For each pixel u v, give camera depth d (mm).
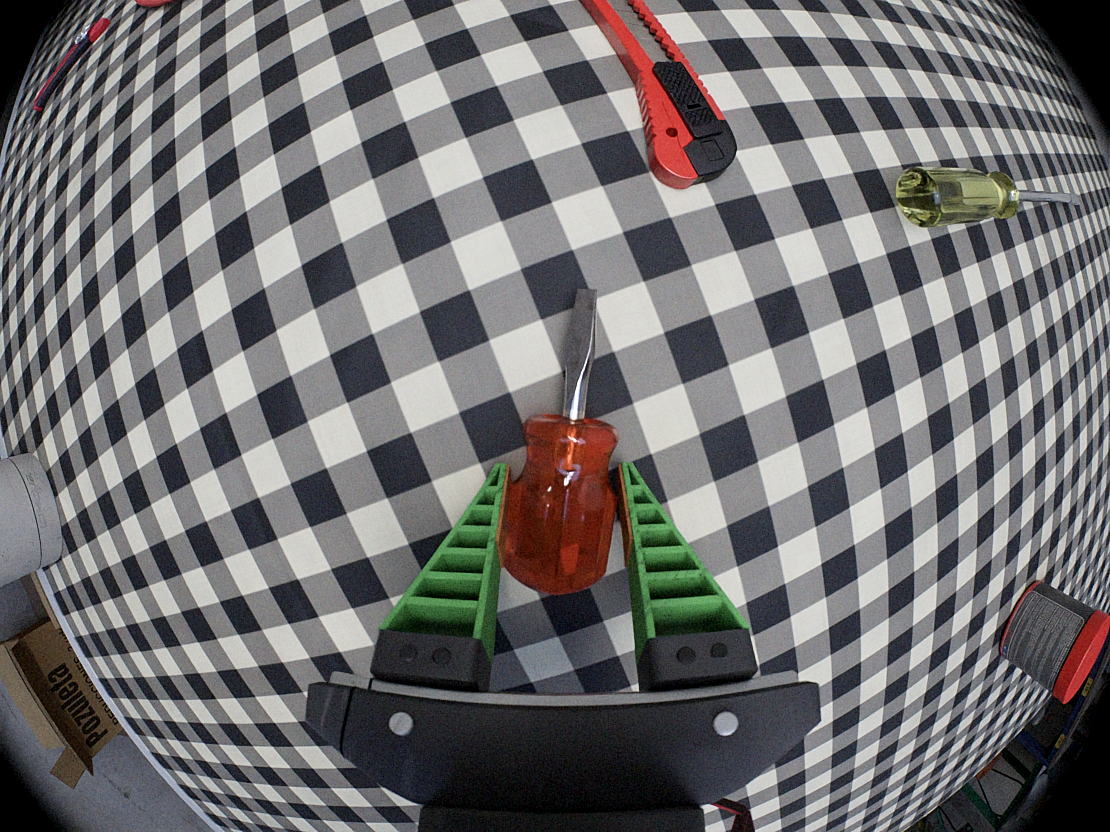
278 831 219
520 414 174
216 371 173
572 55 155
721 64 154
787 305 168
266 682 194
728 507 178
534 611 184
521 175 163
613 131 160
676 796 65
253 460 178
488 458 177
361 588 184
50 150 151
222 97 155
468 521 140
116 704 209
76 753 413
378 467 178
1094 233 147
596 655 187
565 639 186
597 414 174
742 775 66
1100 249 149
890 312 167
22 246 161
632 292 168
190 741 207
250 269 168
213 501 181
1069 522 181
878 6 140
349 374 173
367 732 78
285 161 162
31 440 180
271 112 158
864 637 187
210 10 144
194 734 205
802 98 155
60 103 144
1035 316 163
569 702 93
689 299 168
